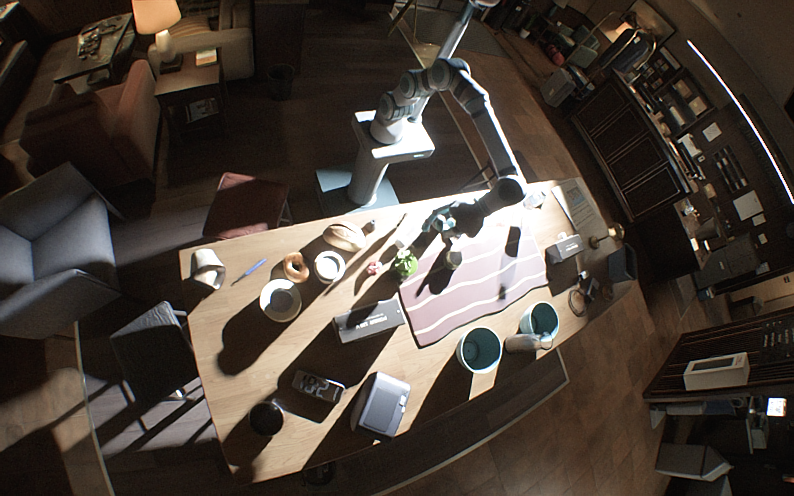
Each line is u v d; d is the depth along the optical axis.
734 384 1.417
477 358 0.998
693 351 2.409
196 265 0.734
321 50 2.709
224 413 0.692
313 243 0.989
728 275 2.964
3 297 0.600
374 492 1.419
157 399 0.803
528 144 3.137
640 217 3.026
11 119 1.243
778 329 1.476
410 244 1.105
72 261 0.930
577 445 1.924
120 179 1.398
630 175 3.036
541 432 1.888
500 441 1.776
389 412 0.732
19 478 0.591
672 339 2.882
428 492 1.502
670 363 2.534
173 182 1.735
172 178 1.741
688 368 1.953
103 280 1.019
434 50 3.342
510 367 1.039
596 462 1.905
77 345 1.107
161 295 1.461
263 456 0.678
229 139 2.003
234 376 0.746
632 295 2.837
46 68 1.526
